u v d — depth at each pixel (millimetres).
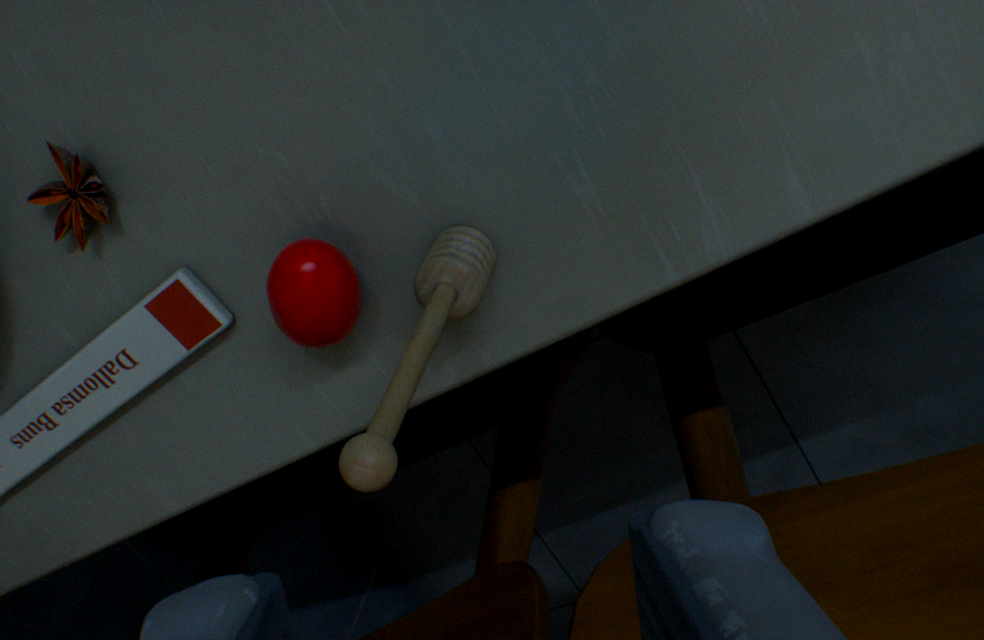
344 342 299
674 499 1239
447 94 250
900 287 1028
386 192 268
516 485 615
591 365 1151
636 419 1182
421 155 261
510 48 241
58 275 305
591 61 239
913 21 221
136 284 301
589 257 268
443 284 249
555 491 1268
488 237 270
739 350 1104
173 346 303
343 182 269
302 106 259
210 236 287
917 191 521
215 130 268
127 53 260
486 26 239
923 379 1082
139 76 263
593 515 1278
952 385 1079
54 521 369
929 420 1109
